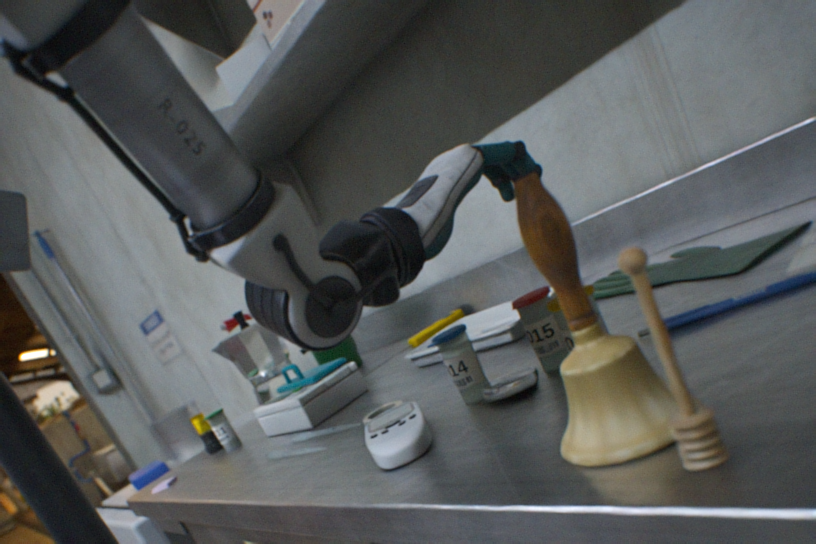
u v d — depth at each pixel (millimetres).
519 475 375
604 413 332
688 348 429
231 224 368
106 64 298
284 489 621
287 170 1206
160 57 314
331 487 547
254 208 369
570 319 337
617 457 326
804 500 230
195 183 350
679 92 690
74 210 2109
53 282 2661
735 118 667
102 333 2477
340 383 872
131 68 304
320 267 411
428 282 1117
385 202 1088
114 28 293
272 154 1162
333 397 863
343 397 873
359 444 638
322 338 435
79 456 5036
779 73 621
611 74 729
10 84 1932
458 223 1000
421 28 866
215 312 1773
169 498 898
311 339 430
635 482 301
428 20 853
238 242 374
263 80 804
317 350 445
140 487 1457
